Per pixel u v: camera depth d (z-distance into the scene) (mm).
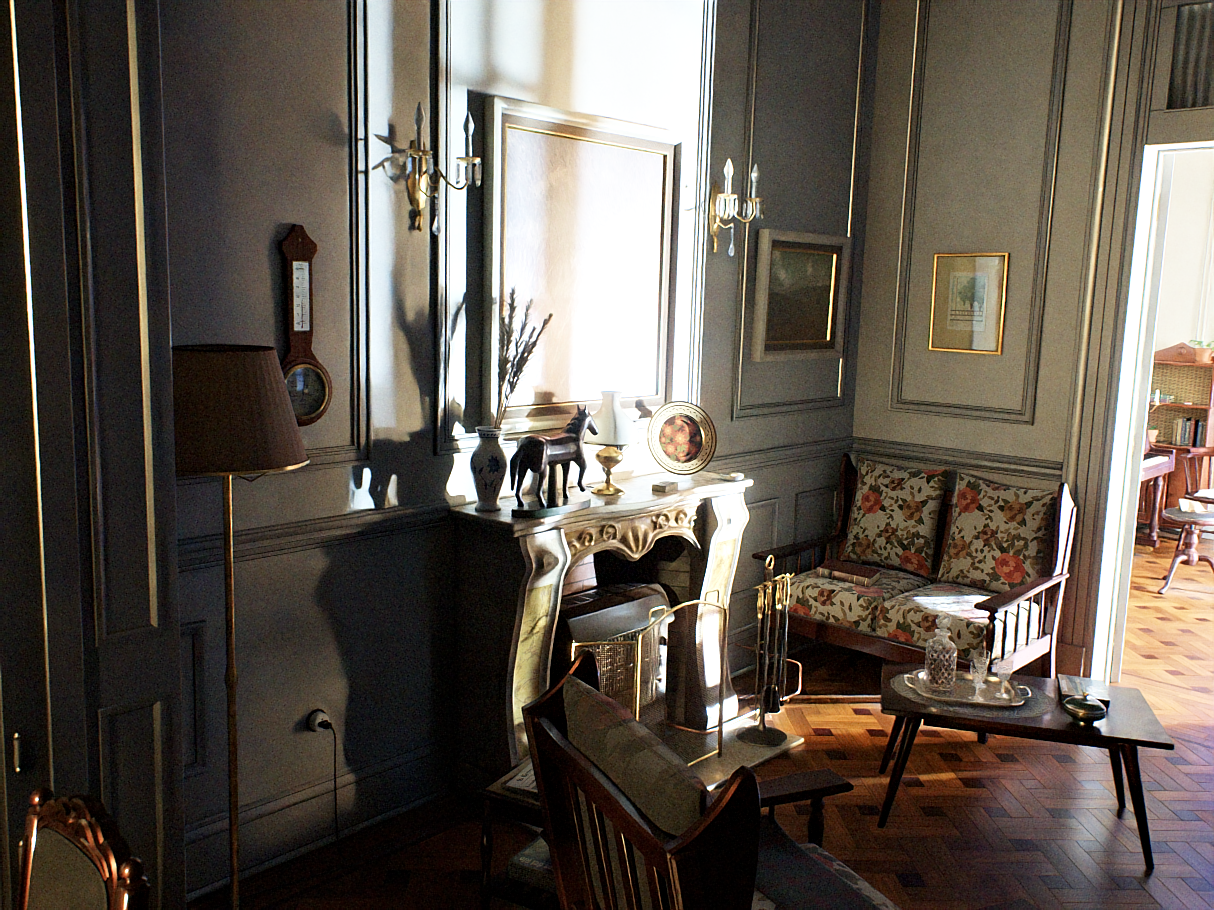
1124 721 3631
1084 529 5010
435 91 3536
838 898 2398
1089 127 4858
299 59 3174
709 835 1809
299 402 3279
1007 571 4959
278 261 3200
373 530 3549
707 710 4146
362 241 3394
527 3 3781
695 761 4121
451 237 3659
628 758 2043
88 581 1973
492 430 3683
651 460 4583
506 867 3169
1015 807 3948
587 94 4046
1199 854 3661
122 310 1959
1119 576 5209
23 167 1802
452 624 3872
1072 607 5074
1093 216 4845
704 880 1818
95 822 1688
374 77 3365
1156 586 7109
